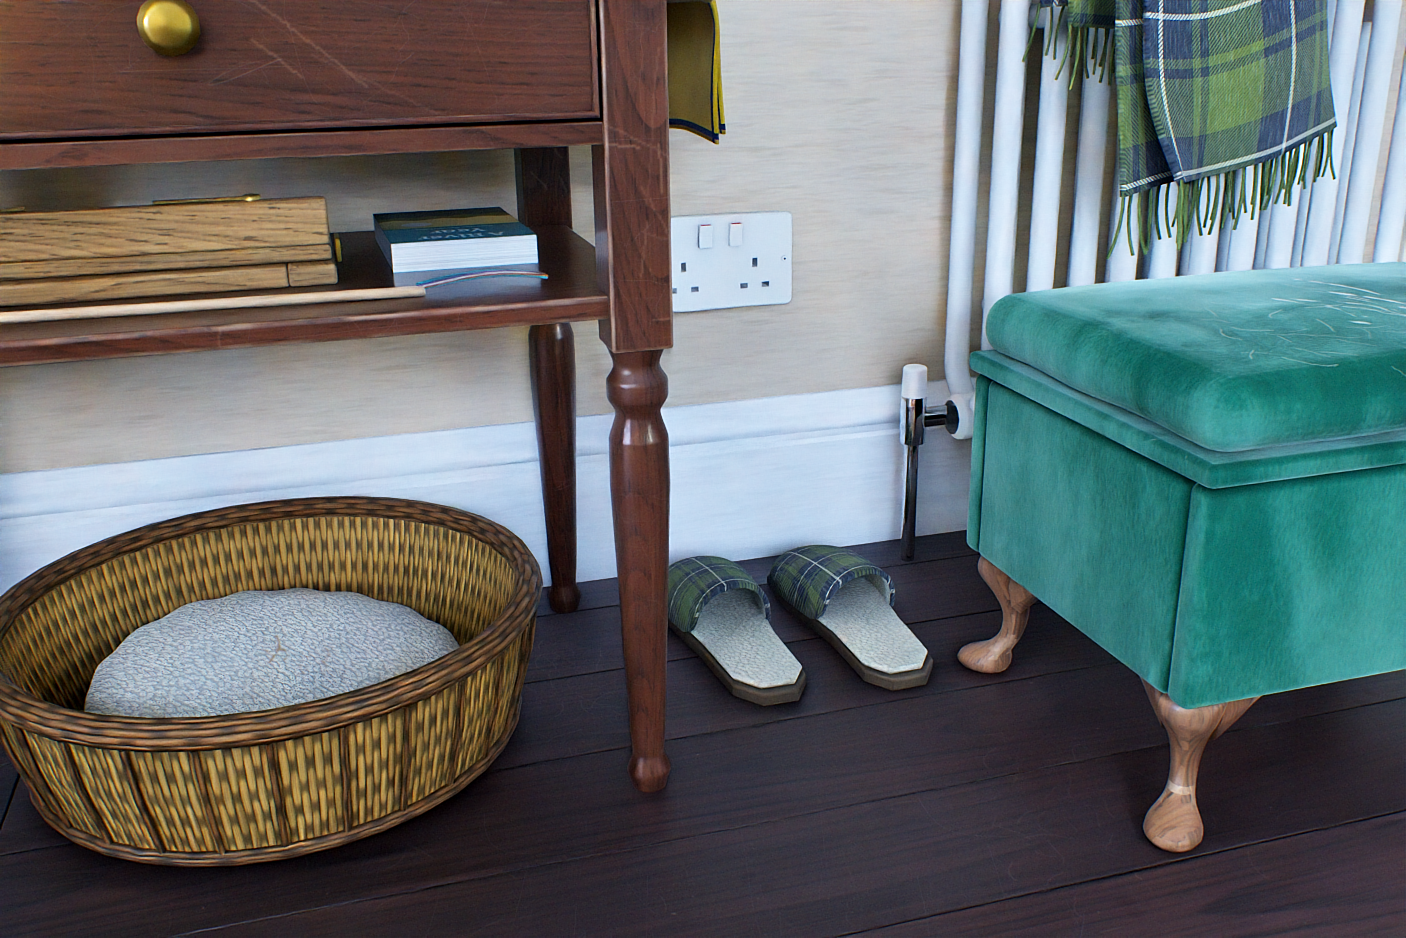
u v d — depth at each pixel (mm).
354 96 743
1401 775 963
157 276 844
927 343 1373
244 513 1164
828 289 1320
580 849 892
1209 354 822
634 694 931
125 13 697
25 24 685
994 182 1204
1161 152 1097
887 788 957
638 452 862
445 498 1247
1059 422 942
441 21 744
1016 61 1163
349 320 786
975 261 1359
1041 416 965
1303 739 1012
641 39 777
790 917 821
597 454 1283
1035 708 1063
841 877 859
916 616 1229
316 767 842
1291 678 856
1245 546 809
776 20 1219
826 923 815
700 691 1099
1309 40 1078
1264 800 935
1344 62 1265
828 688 1100
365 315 789
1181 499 816
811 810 932
